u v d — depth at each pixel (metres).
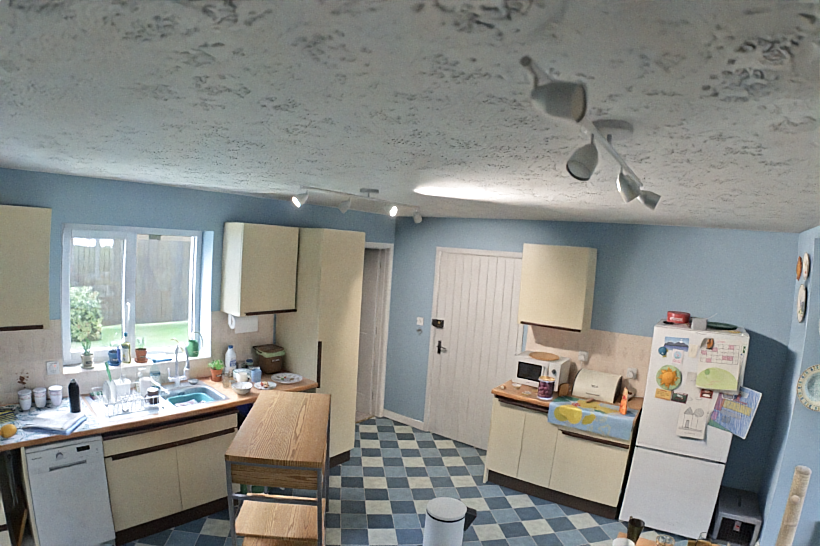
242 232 3.264
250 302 3.352
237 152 1.701
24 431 1.882
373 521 3.050
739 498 2.719
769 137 0.870
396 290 5.178
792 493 2.183
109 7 0.521
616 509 3.062
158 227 2.990
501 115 1.038
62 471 1.958
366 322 5.293
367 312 5.286
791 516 2.160
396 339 5.167
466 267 4.627
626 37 0.569
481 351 4.500
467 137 1.285
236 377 3.375
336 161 1.829
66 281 2.590
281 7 0.567
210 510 2.827
